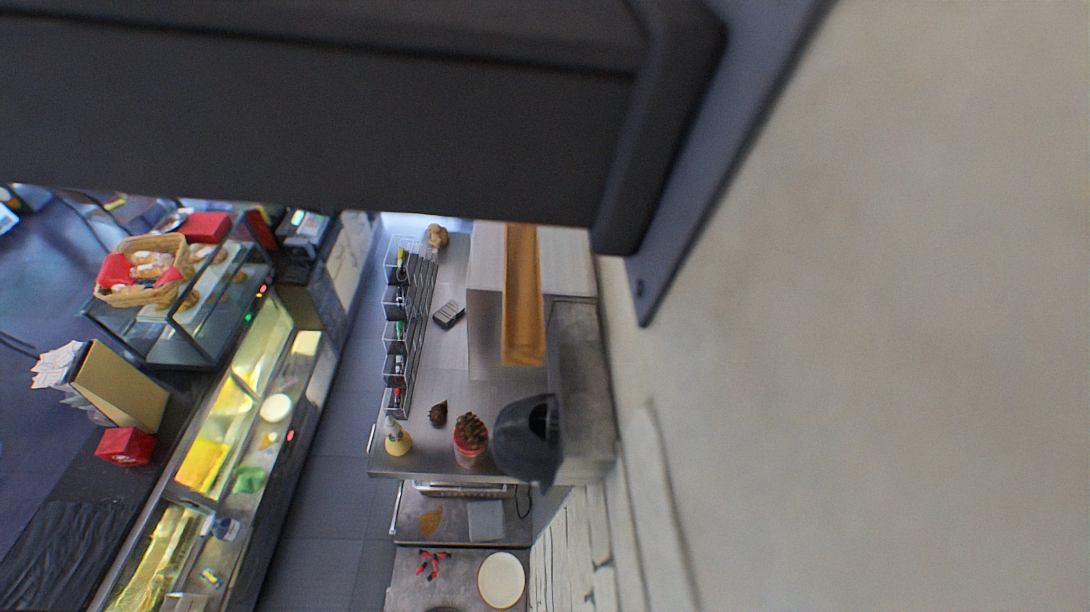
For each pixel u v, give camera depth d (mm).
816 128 269
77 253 3589
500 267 829
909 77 208
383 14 358
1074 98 147
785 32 284
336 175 489
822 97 265
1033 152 158
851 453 229
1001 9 171
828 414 246
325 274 2708
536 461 644
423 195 511
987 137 173
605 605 607
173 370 1976
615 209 493
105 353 1565
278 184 500
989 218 171
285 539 2366
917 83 204
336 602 2202
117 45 381
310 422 2619
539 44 367
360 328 3352
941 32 194
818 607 244
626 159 442
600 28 389
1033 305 155
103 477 1654
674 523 421
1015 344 160
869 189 227
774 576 282
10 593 1401
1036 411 152
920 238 198
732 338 349
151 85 409
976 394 171
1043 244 153
